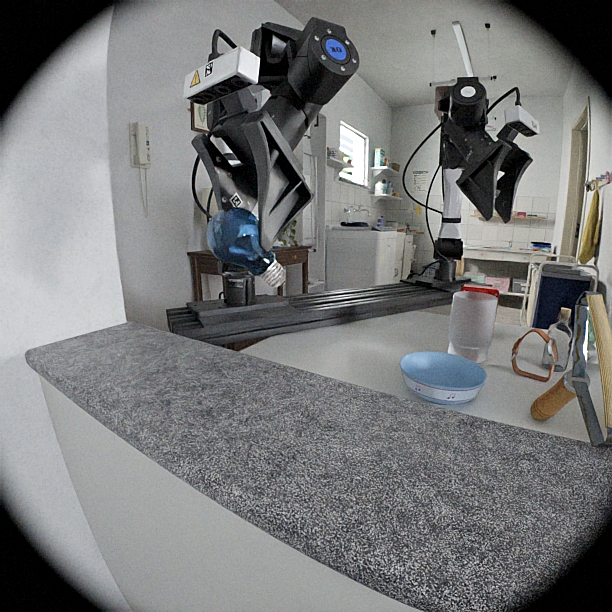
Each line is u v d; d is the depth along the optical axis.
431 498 0.183
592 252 2.021
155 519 0.299
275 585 0.214
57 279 0.422
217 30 0.280
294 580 0.200
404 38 2.625
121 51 1.325
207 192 1.734
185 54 1.628
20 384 0.392
